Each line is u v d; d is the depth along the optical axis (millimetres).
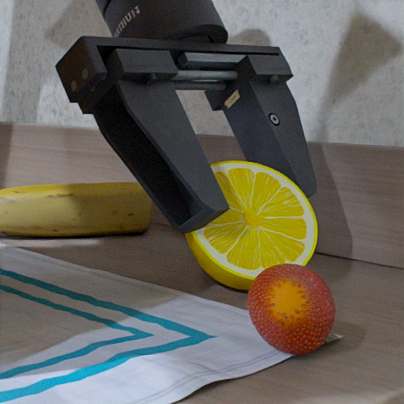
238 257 372
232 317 341
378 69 466
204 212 356
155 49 383
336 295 385
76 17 667
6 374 267
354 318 345
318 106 499
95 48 353
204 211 356
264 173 402
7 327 320
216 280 412
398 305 368
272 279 276
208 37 421
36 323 324
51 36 695
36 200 510
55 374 268
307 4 498
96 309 349
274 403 248
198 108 575
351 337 318
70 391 253
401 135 460
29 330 316
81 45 352
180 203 374
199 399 250
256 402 249
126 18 397
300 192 401
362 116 477
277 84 439
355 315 350
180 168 353
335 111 491
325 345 307
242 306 362
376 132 471
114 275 413
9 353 289
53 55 695
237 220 383
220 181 393
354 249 466
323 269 443
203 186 357
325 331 280
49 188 518
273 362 283
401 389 263
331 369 280
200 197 352
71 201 514
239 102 428
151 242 515
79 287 387
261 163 422
